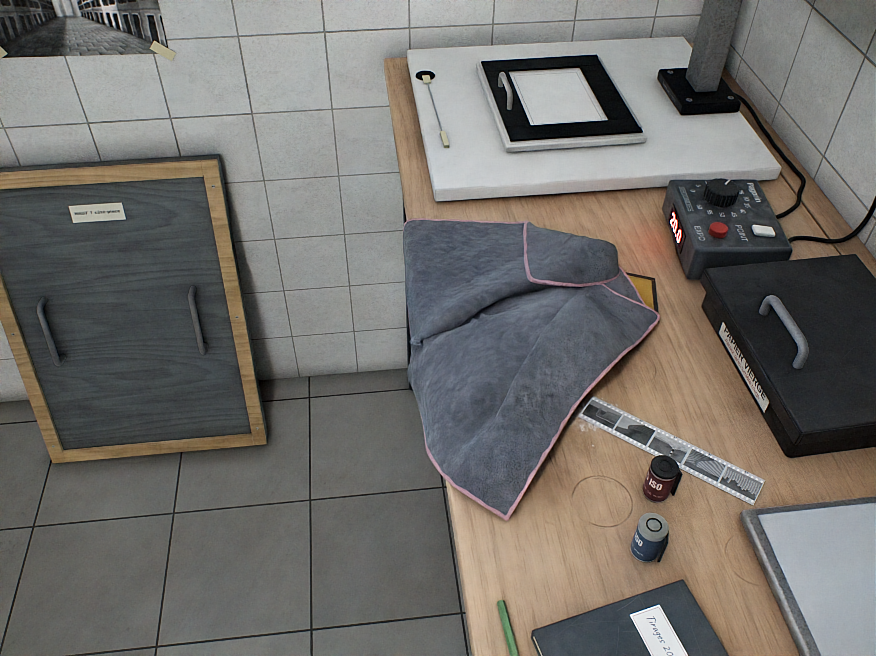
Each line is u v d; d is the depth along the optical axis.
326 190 1.614
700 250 0.943
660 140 1.163
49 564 1.643
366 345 1.956
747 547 0.726
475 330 0.860
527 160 1.124
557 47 1.372
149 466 1.817
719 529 0.739
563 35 1.433
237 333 1.685
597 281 0.944
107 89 1.405
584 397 0.851
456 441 0.798
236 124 1.484
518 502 0.741
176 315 1.657
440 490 1.776
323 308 1.849
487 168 1.110
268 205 1.623
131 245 1.564
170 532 1.697
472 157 1.129
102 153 1.494
